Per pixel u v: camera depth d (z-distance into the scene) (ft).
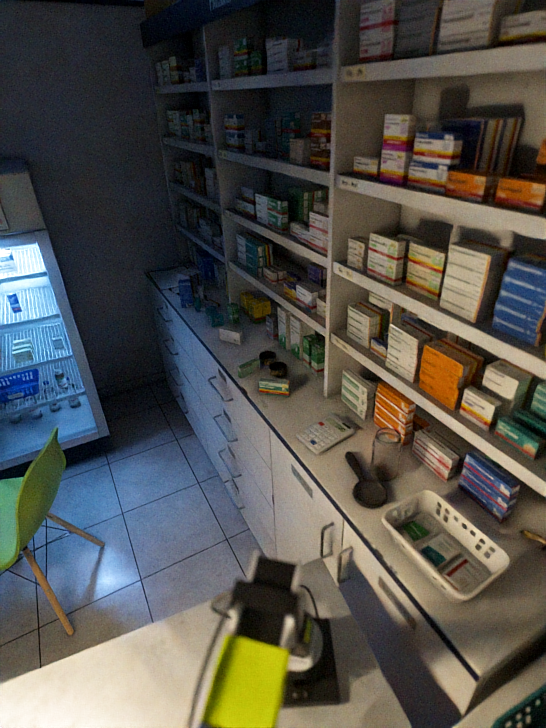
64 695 2.667
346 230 3.844
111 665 2.795
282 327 5.535
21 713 2.599
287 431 4.263
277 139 4.468
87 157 7.973
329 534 3.873
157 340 10.249
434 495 3.312
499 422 2.893
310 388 4.871
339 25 3.047
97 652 2.863
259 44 5.246
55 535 7.020
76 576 6.405
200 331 6.144
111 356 9.886
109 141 8.024
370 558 3.293
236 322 6.336
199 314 6.626
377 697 2.603
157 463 8.317
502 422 2.872
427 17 2.560
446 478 3.627
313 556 4.397
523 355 2.490
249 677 1.441
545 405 2.921
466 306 2.846
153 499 7.575
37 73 7.143
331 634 2.907
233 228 6.119
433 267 3.084
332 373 4.573
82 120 7.696
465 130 2.821
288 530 4.893
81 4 7.029
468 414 3.110
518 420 2.954
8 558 5.005
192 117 6.251
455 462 3.556
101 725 2.534
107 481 7.969
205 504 7.444
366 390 4.185
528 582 2.903
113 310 9.441
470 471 3.417
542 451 2.828
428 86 3.425
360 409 4.376
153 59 6.978
